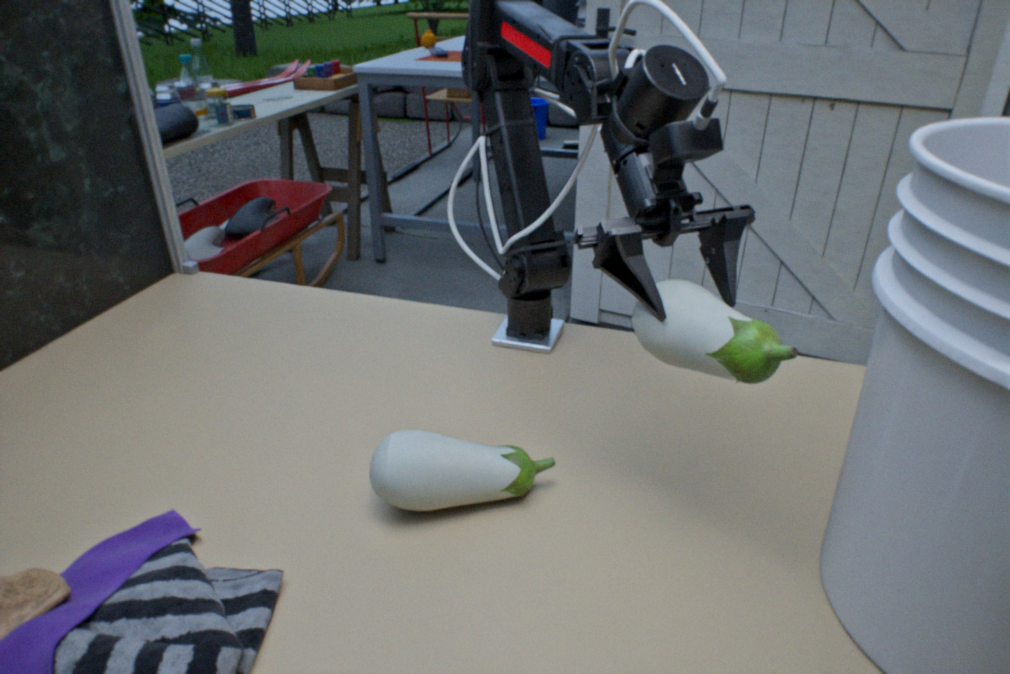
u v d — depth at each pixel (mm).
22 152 861
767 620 547
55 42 880
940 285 388
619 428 774
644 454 733
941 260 395
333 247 3157
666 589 575
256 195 2828
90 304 999
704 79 575
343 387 847
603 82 622
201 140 1947
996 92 1634
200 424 778
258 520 645
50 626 472
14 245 869
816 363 900
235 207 2721
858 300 2006
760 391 841
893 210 1877
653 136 552
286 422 782
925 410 422
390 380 861
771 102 1901
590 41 672
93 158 966
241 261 2285
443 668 510
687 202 601
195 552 608
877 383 476
